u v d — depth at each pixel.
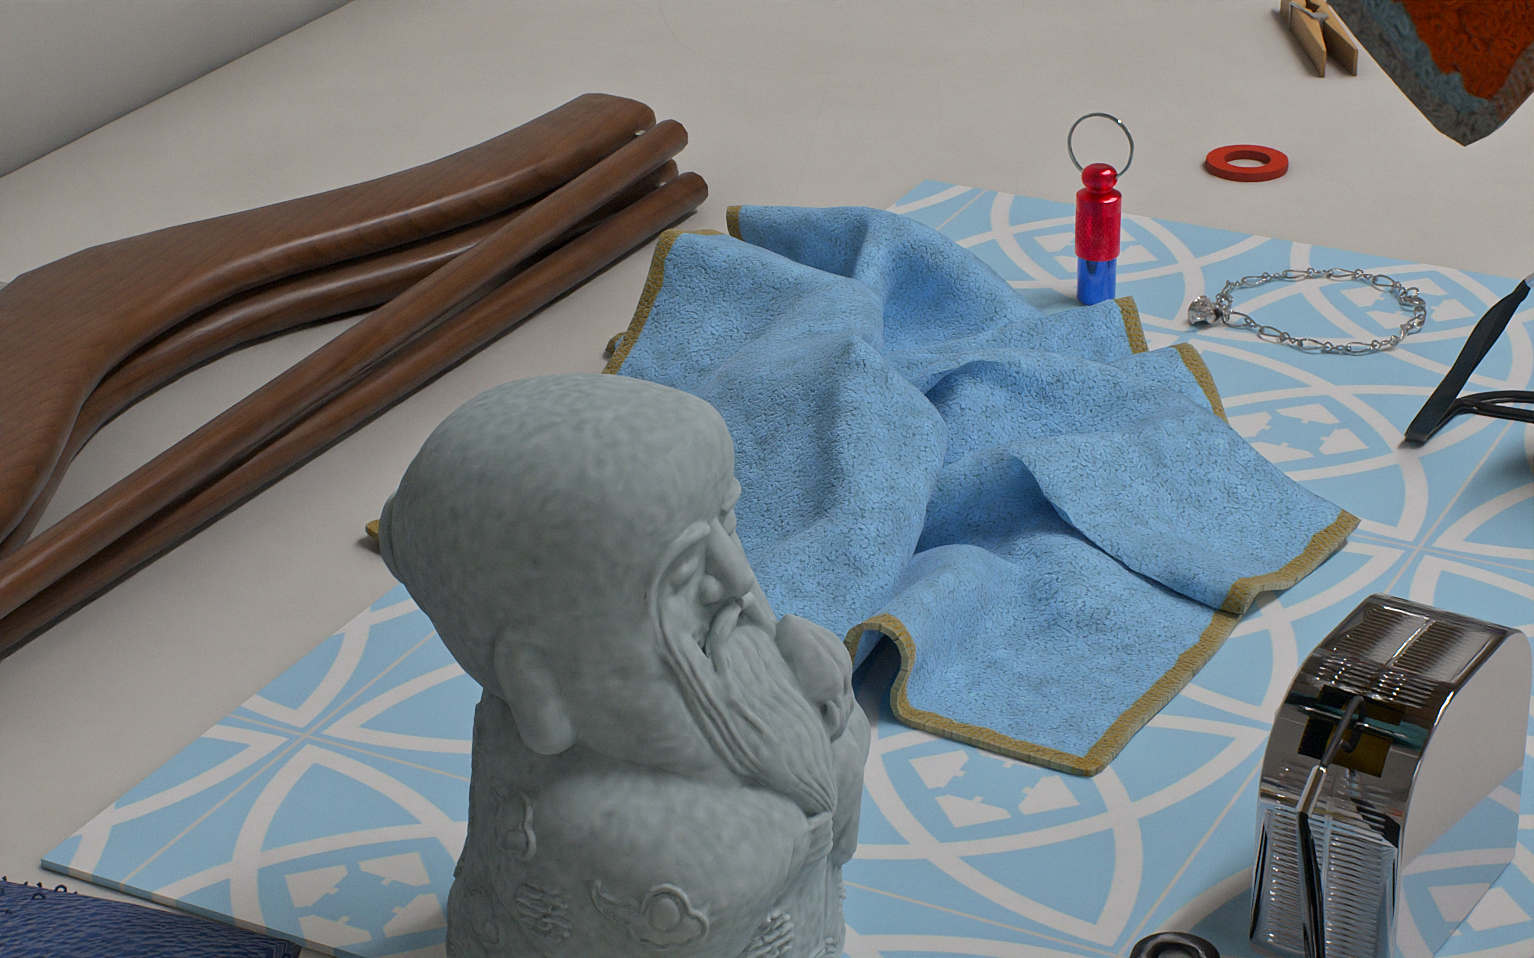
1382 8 0.450
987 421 0.815
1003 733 0.719
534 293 0.933
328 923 0.660
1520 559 0.792
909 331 0.903
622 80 1.124
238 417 0.822
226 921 0.664
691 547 0.594
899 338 0.903
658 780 0.597
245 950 0.623
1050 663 0.746
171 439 0.871
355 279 0.938
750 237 0.930
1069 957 0.645
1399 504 0.820
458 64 1.142
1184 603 0.768
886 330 0.904
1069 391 0.826
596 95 1.027
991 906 0.661
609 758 0.599
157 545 0.802
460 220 0.959
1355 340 0.911
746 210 0.931
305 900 0.667
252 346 0.925
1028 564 0.775
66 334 0.865
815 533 0.757
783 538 0.770
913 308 0.903
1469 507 0.818
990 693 0.734
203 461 0.806
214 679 0.755
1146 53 1.140
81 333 0.867
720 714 0.599
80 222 1.013
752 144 1.065
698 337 0.855
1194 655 0.748
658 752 0.596
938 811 0.694
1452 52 0.445
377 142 1.073
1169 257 0.967
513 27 1.177
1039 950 0.647
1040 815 0.692
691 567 0.594
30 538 0.820
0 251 0.993
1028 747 0.713
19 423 0.816
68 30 1.072
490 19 1.186
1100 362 0.878
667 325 0.863
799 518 0.772
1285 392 0.881
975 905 0.662
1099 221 0.921
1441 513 0.815
